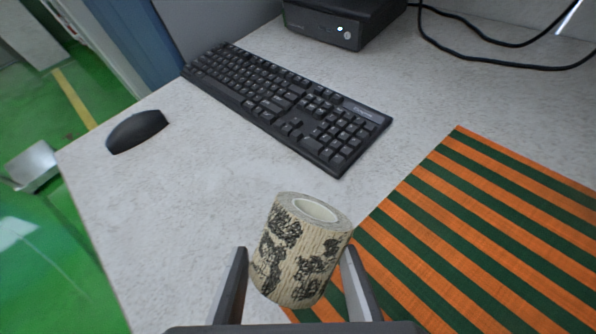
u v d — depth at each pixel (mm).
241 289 134
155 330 276
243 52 533
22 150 1748
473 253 271
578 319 228
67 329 1035
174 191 379
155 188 388
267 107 422
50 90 2161
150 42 627
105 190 400
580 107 360
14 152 1748
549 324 229
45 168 1475
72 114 1908
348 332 89
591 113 352
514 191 302
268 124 410
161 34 526
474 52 460
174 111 489
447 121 380
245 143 414
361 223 307
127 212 370
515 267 258
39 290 1148
